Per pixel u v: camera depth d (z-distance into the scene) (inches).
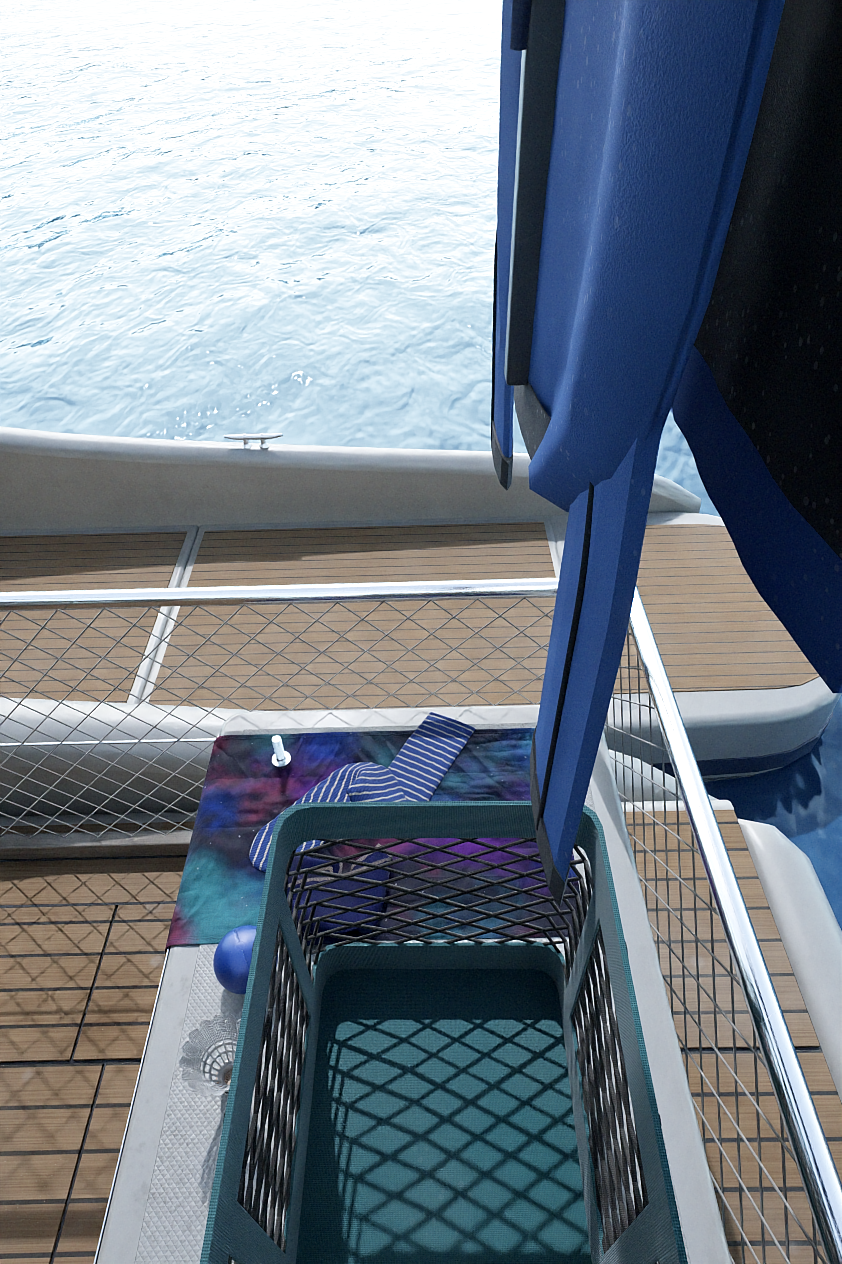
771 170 8.04
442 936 31.36
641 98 5.28
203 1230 24.64
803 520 7.56
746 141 4.62
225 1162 16.11
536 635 113.58
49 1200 40.85
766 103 8.26
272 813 35.87
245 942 28.95
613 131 6.10
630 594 7.19
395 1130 26.27
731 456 9.20
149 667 111.61
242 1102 17.52
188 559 130.80
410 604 119.43
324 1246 24.07
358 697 105.54
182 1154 26.15
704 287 5.27
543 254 10.92
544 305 11.00
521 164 10.54
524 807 22.23
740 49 4.36
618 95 5.97
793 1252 38.49
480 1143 25.93
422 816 22.60
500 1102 26.80
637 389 6.38
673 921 50.96
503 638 113.30
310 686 107.29
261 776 37.43
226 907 32.53
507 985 29.68
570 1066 26.93
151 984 48.88
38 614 120.06
